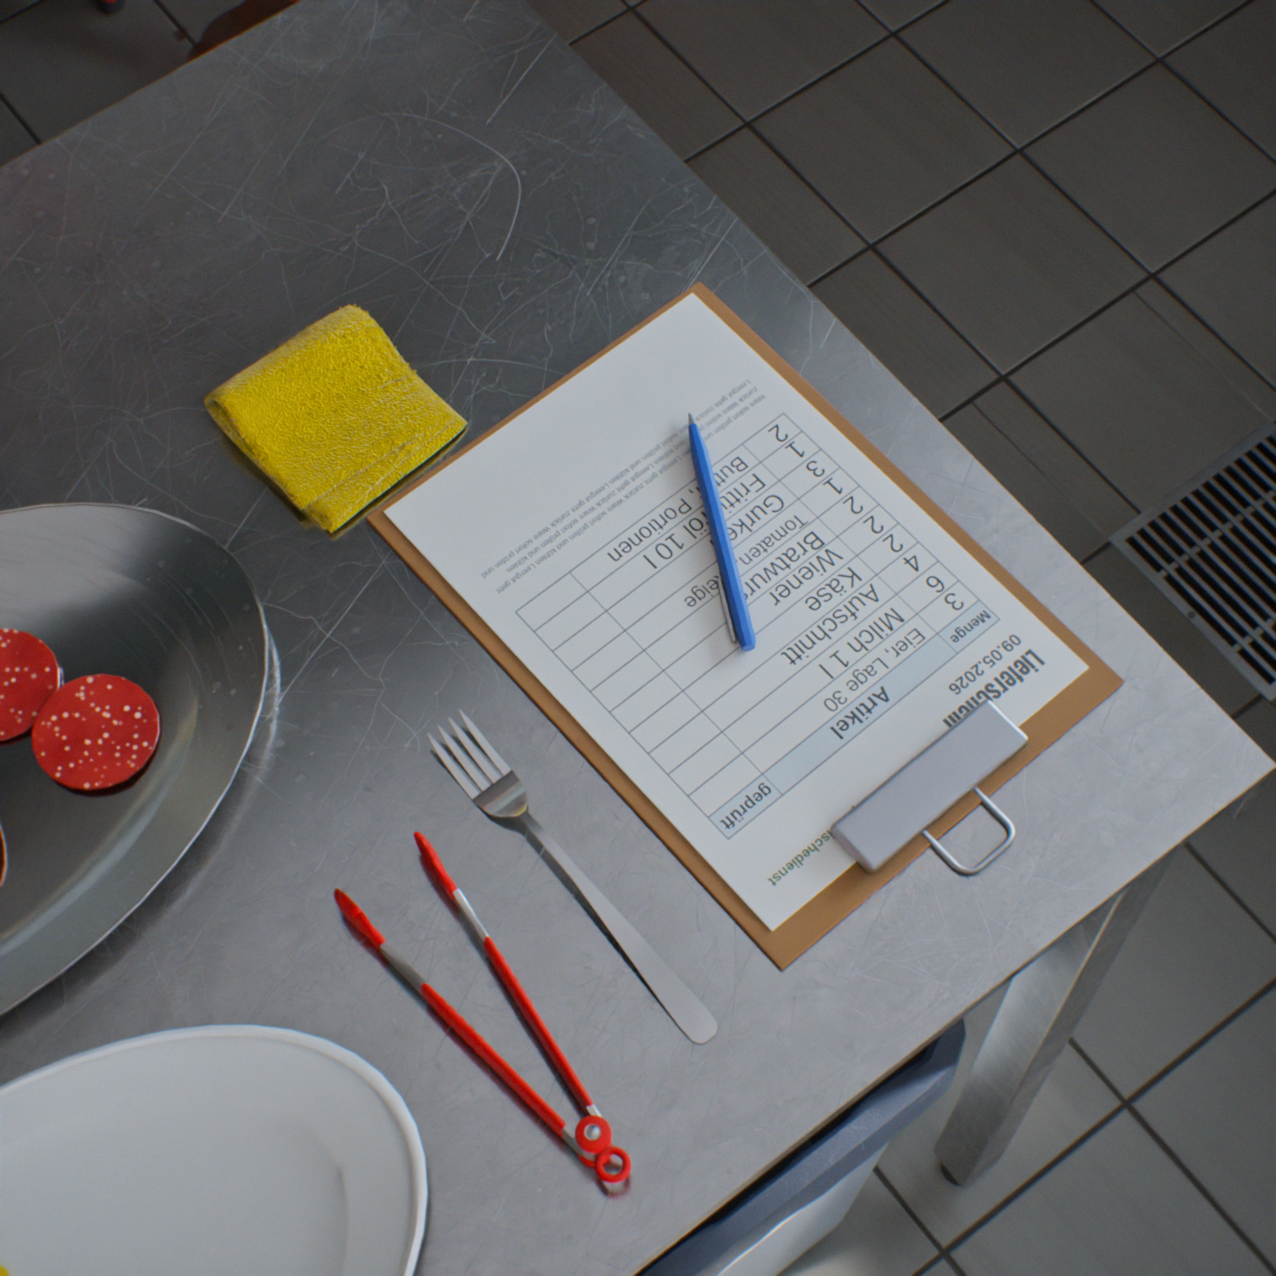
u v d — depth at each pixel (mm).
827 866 1048
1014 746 1067
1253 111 2384
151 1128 990
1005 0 2459
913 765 1062
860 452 1154
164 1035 998
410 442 1154
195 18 2455
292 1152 983
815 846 1053
